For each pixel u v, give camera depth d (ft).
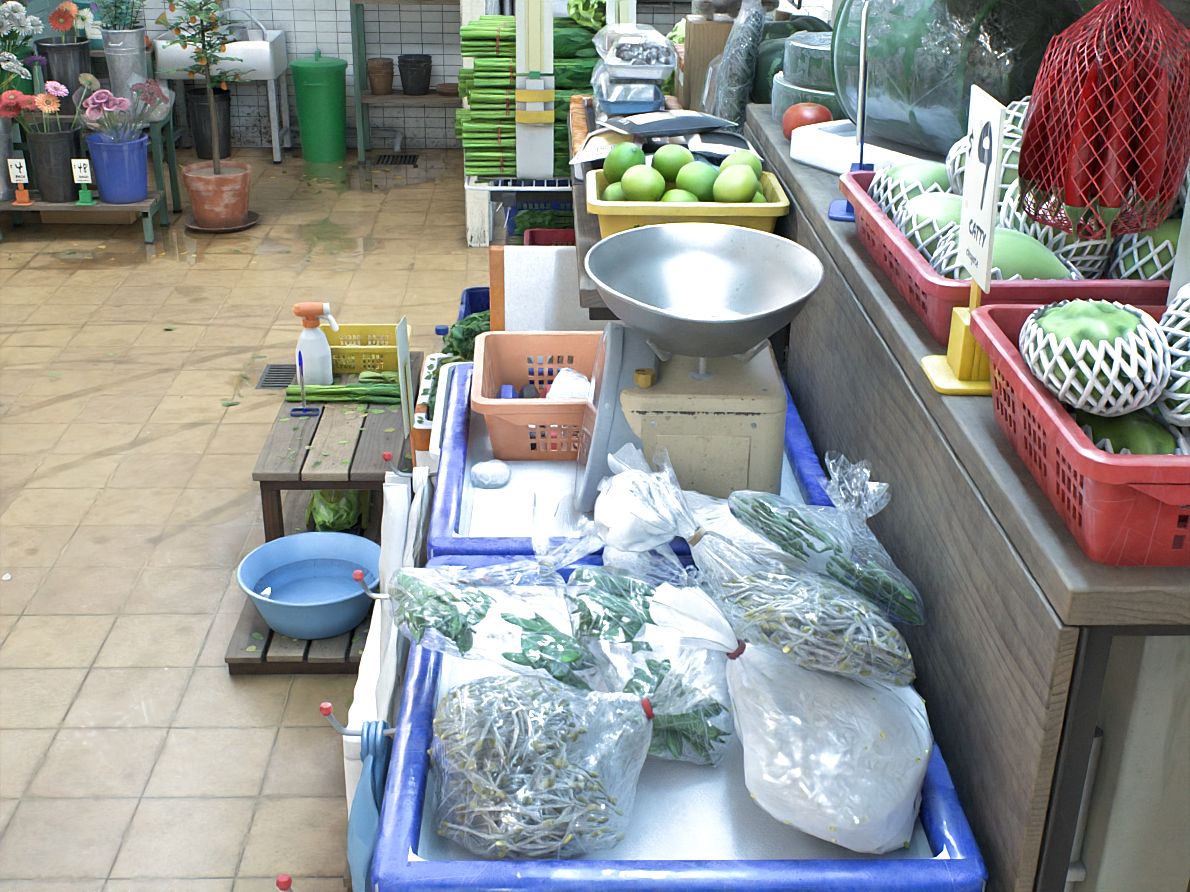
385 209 19.411
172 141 18.716
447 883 2.844
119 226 18.481
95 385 13.474
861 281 4.272
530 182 10.128
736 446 4.117
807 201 5.154
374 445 10.078
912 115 5.202
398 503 5.307
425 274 16.764
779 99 6.263
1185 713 3.730
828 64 6.005
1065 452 2.597
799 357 5.281
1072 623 2.602
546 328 7.698
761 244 4.484
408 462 11.410
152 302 15.712
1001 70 4.890
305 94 21.451
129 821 7.741
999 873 2.954
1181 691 3.701
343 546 9.716
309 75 21.292
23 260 17.075
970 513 3.154
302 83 21.393
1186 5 5.886
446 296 16.027
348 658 9.054
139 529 10.832
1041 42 4.865
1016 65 4.869
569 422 4.738
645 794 3.234
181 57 21.021
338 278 16.582
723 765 3.335
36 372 13.760
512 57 8.953
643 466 4.008
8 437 12.357
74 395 13.242
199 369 13.884
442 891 2.839
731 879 2.860
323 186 20.526
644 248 4.513
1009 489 2.942
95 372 13.778
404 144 22.839
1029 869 2.837
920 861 2.916
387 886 2.842
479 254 17.532
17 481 11.565
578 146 6.951
